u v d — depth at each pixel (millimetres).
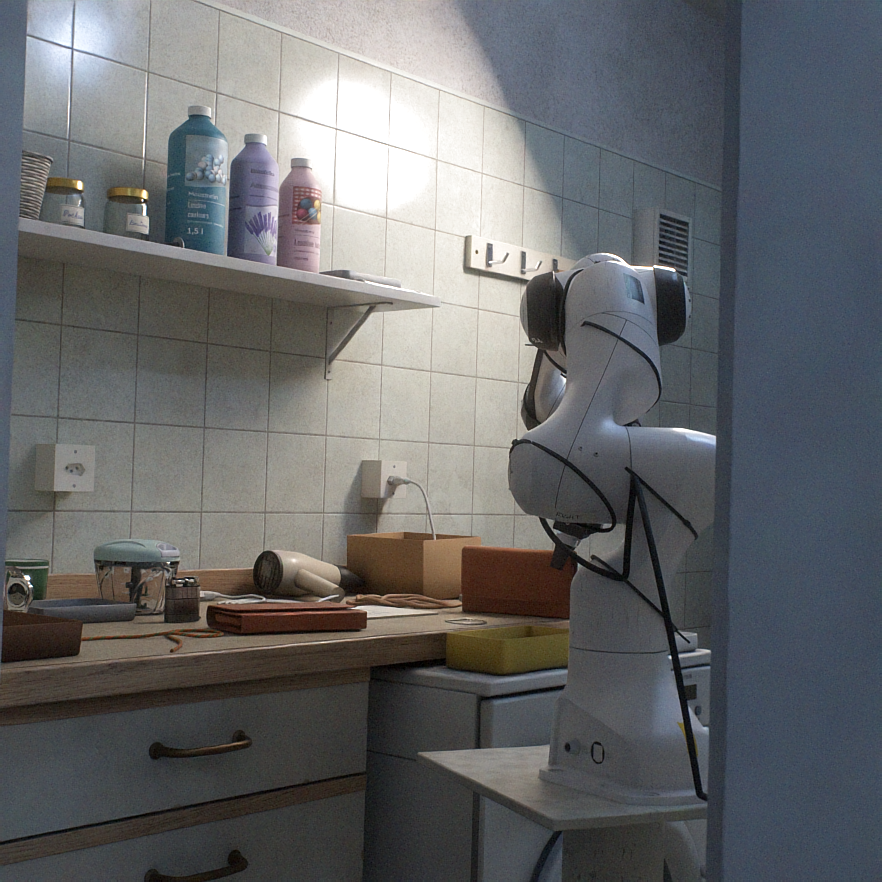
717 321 3798
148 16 2347
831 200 592
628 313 1614
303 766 1817
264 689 1763
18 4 1418
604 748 1448
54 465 2148
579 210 3303
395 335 2814
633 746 1413
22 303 2165
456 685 1874
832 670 581
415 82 2860
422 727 1911
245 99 2511
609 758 1441
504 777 1495
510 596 2272
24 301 2167
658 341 1768
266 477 2550
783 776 597
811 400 595
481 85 3024
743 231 625
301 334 2616
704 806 1385
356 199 2728
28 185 1976
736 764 615
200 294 2433
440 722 1890
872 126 579
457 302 2962
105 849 1582
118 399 2302
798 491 598
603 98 3381
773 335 611
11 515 2150
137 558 2052
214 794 1703
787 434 603
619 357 1573
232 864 1721
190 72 2415
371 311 2597
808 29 604
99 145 2273
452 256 2949
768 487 609
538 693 1925
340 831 1869
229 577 2464
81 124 2246
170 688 1617
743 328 623
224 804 1713
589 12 3335
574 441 1503
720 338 712
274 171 2377
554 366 2025
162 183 2370
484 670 1908
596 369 1570
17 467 2158
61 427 2218
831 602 583
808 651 590
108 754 1585
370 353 2759
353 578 2575
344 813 1875
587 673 1496
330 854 1855
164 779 1646
